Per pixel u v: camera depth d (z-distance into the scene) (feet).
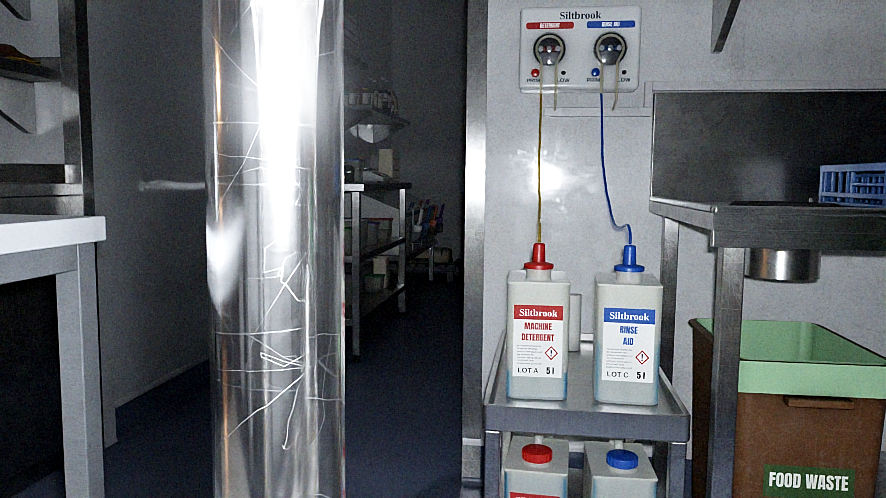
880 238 3.837
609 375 4.569
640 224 6.372
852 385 4.253
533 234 6.518
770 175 6.111
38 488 6.627
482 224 6.565
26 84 6.964
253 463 0.419
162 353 8.719
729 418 4.176
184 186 9.157
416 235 15.855
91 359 2.956
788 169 6.086
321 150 0.418
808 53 6.032
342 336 0.454
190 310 9.394
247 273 0.407
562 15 5.988
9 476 6.401
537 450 4.655
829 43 6.001
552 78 6.053
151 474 6.965
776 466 4.423
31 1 6.996
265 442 0.418
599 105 6.320
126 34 7.808
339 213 0.440
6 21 7.056
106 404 7.609
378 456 7.477
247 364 0.413
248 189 0.402
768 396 4.373
